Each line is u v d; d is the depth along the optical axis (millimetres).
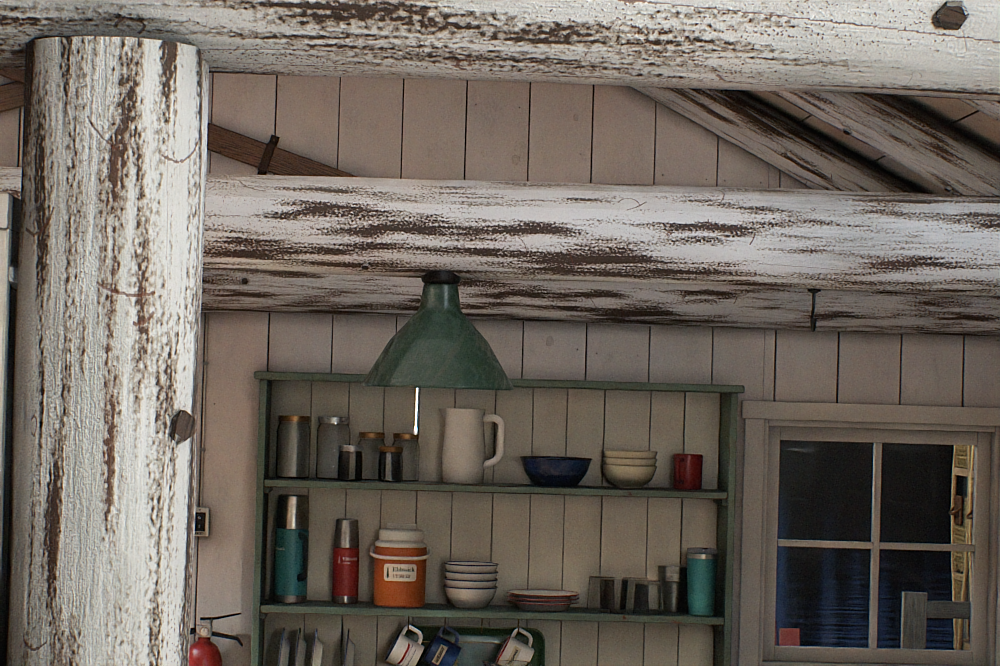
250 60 1510
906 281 4218
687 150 6894
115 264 1460
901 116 5792
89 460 1457
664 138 6892
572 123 6884
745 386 6885
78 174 1463
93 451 1457
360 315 6850
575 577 6844
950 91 1528
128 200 1462
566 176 6880
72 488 1457
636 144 6889
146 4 1466
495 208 4167
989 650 6897
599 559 6848
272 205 4147
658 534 6855
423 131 6868
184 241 1485
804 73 1508
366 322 6850
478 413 6710
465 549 6835
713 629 6855
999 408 6897
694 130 6896
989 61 1489
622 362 6873
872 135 5808
